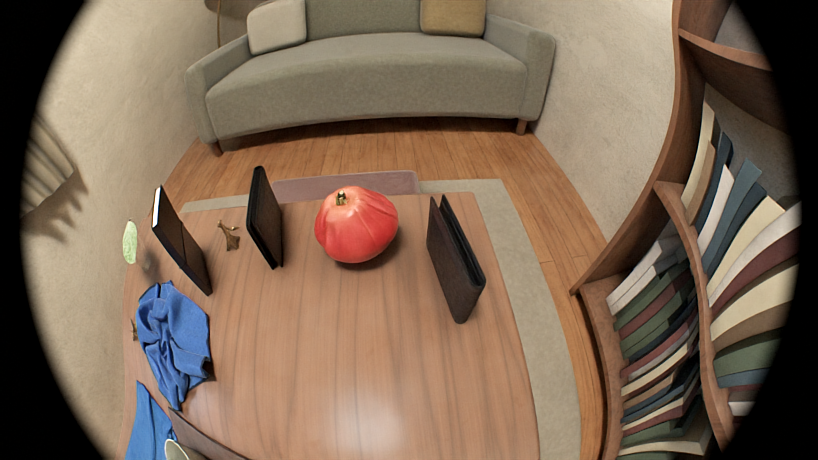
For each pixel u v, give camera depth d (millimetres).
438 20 1178
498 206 904
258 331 254
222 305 269
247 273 305
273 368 226
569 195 970
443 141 1191
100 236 288
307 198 819
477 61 939
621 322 486
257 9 938
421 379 232
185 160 1161
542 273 720
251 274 304
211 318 253
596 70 701
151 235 331
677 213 280
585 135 881
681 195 320
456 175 1024
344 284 304
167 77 792
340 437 183
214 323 249
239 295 282
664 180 342
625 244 498
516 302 661
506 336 261
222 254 322
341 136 1216
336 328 267
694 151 273
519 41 944
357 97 1011
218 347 229
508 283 701
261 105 958
